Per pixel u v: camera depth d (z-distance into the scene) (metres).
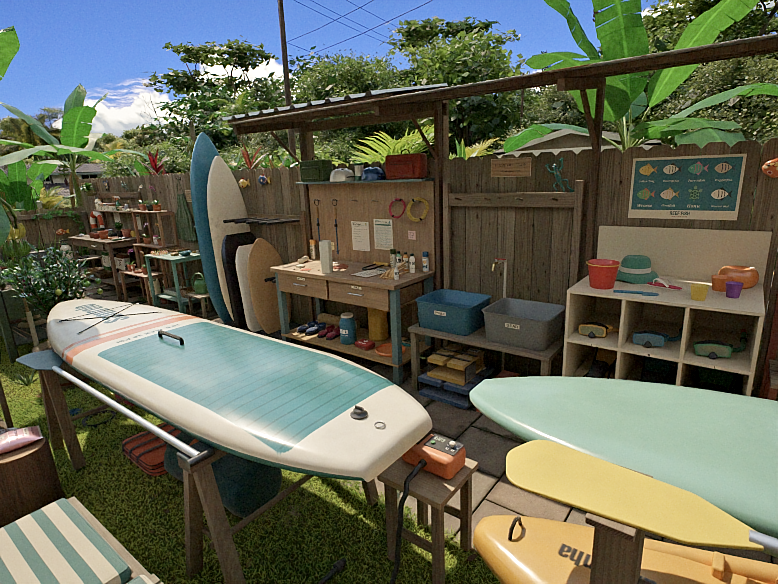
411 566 2.023
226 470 2.359
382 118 3.981
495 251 3.600
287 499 2.490
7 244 4.120
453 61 38.081
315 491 2.538
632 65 2.149
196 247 6.301
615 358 2.966
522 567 1.419
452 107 37.699
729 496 0.890
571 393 1.344
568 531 1.543
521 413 1.265
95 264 8.526
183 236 6.355
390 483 1.926
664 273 2.895
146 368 2.203
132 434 3.202
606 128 19.397
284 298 4.485
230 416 1.732
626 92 4.339
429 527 2.239
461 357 3.487
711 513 0.798
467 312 3.252
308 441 1.582
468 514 2.053
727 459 0.985
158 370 2.167
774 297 2.614
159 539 2.254
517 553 1.465
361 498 2.431
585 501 0.838
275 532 2.253
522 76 2.353
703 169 2.675
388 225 4.137
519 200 3.321
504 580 1.450
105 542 1.767
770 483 0.905
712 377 2.665
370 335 4.289
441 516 1.839
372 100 2.928
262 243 4.861
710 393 1.279
